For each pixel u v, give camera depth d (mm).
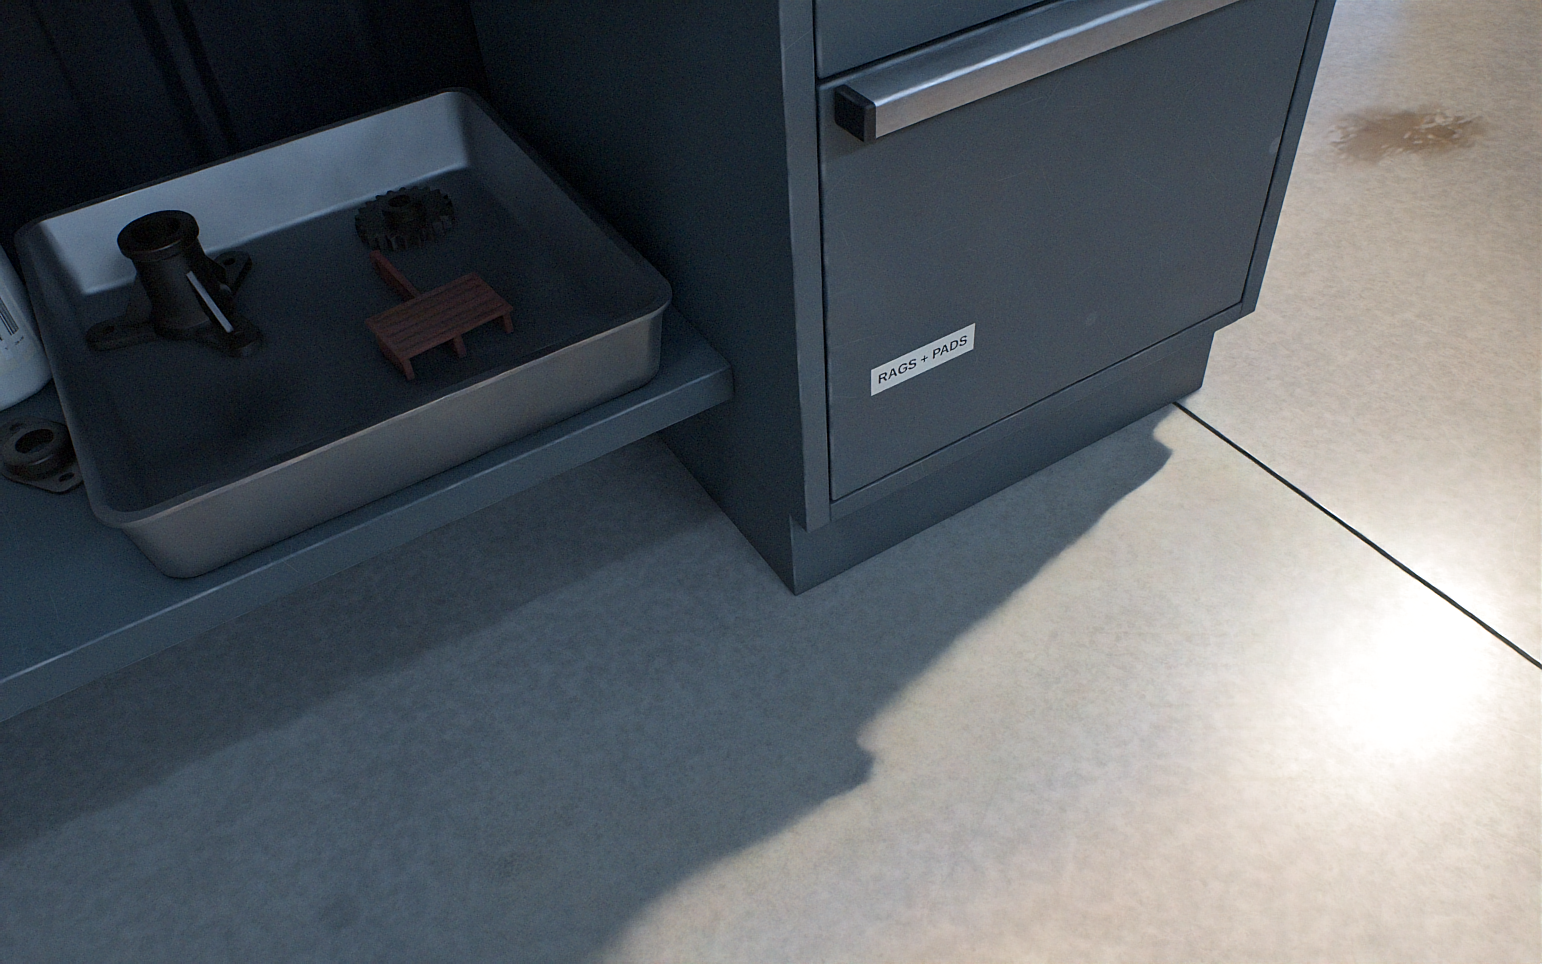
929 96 658
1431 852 774
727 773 852
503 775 864
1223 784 819
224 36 1018
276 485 734
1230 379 1110
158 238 917
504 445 821
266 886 815
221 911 804
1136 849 790
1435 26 1571
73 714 929
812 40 633
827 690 896
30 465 825
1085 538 985
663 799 841
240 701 927
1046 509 1011
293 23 1041
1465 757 821
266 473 716
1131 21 706
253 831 845
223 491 708
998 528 999
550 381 799
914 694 888
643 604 968
